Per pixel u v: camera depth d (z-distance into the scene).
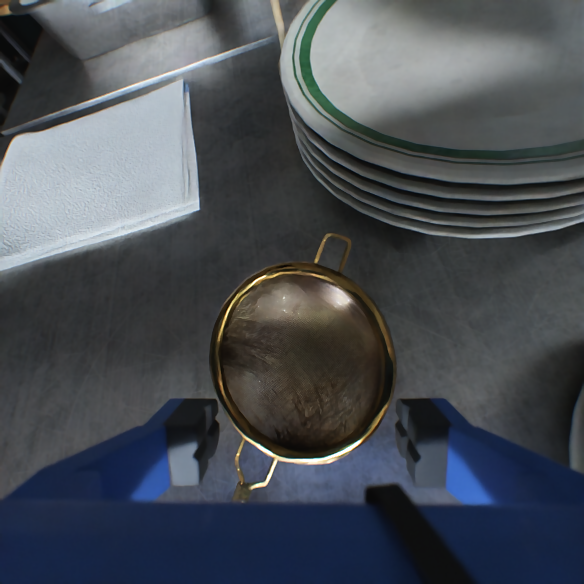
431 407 0.079
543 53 0.153
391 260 0.179
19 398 0.194
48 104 0.355
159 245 0.224
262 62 0.296
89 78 0.361
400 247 0.182
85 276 0.227
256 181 0.230
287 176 0.226
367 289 0.175
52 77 0.384
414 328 0.160
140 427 0.071
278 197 0.219
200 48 0.334
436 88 0.159
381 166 0.135
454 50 0.169
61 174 0.280
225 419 0.161
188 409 0.080
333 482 0.139
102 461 0.059
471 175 0.119
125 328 0.200
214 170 0.246
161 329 0.193
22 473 0.173
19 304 0.229
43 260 0.244
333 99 0.162
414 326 0.161
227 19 0.349
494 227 0.153
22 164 0.295
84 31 0.353
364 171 0.145
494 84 0.152
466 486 0.067
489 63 0.159
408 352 0.156
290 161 0.231
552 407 0.134
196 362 0.179
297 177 0.223
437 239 0.179
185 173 0.242
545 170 0.113
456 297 0.162
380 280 0.176
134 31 0.363
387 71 0.173
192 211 0.231
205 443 0.080
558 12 0.164
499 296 0.158
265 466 0.148
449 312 0.160
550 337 0.145
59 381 0.193
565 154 0.116
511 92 0.147
